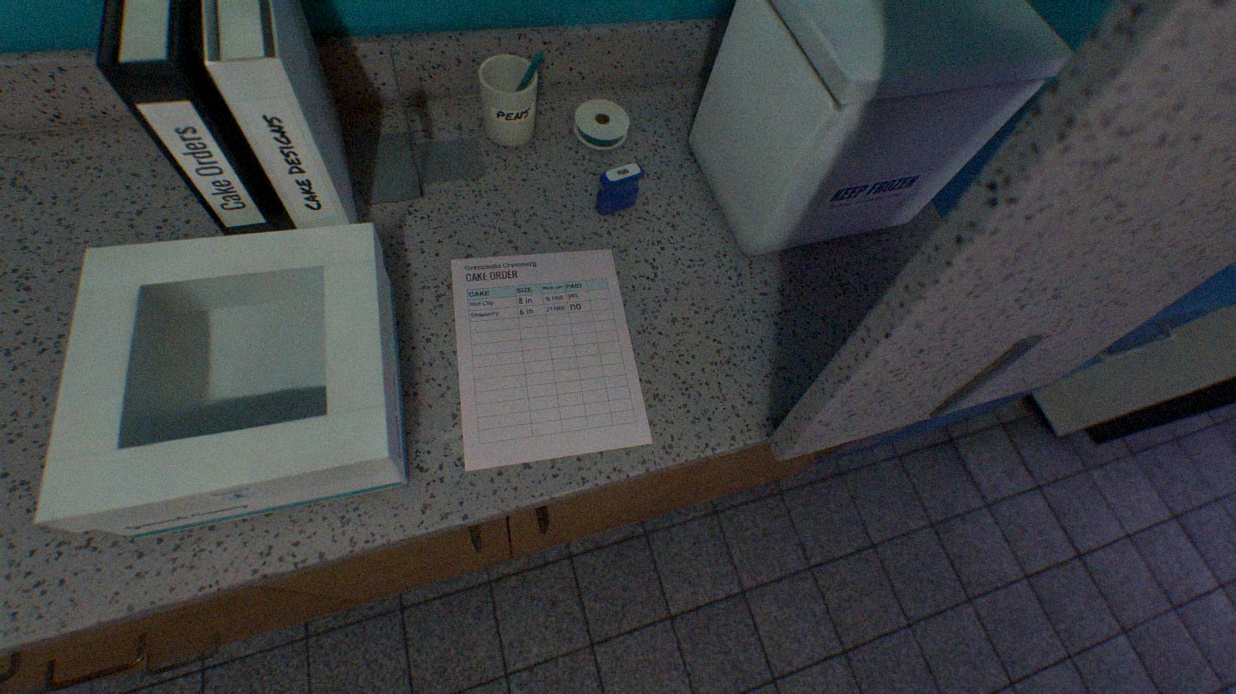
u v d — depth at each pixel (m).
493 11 0.808
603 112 0.892
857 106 0.600
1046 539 1.682
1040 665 1.514
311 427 0.504
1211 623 1.643
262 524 0.577
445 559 1.006
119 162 0.741
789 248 0.854
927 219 0.928
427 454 0.634
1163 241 0.483
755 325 0.781
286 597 0.862
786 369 0.757
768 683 1.395
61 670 0.851
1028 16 0.667
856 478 1.675
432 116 0.861
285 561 0.566
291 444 0.495
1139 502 1.789
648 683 1.353
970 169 1.170
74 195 0.710
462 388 0.674
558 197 0.829
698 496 1.318
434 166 0.817
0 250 0.663
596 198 0.839
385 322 0.597
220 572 0.553
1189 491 1.836
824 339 0.789
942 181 0.818
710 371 0.738
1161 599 1.653
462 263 0.752
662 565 1.479
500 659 1.328
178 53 0.465
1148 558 1.706
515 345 0.710
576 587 1.424
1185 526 1.775
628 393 0.704
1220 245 0.539
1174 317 1.086
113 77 0.455
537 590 1.406
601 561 1.460
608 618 1.403
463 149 0.840
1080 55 0.294
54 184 0.712
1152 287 0.581
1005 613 1.563
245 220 0.627
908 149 0.707
